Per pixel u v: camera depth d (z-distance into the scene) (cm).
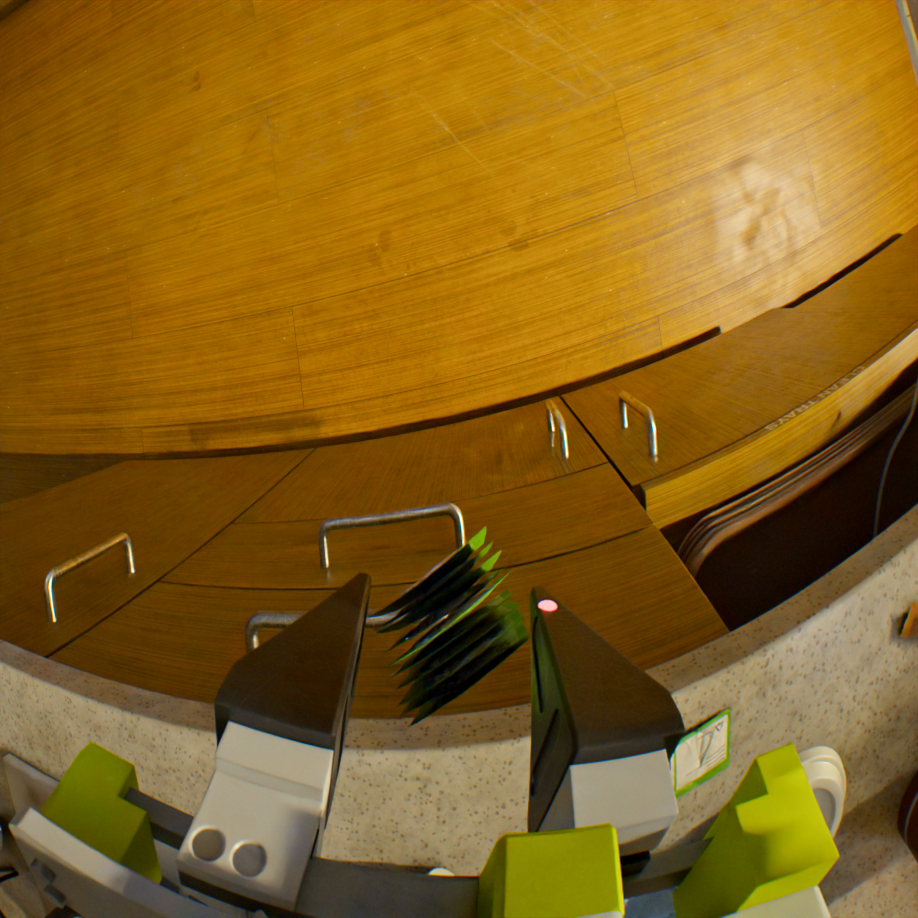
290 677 9.1
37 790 27.0
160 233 138.1
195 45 142.4
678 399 51.6
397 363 105.8
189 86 141.2
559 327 91.5
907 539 7.5
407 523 51.2
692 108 83.6
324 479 76.8
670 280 81.7
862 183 58.0
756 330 57.5
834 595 9.8
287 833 6.3
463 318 101.0
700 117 82.5
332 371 111.9
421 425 101.2
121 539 51.5
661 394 56.8
